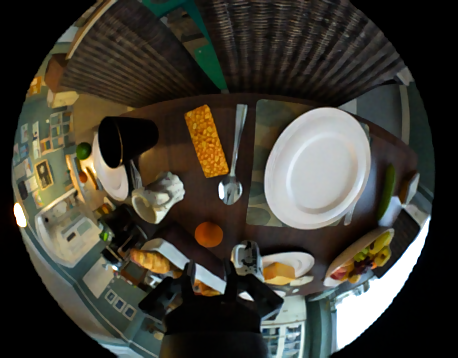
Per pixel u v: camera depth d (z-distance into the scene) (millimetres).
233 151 193
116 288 1537
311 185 186
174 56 185
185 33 599
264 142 187
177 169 245
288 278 244
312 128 147
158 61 191
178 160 237
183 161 235
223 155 203
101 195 405
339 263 192
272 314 58
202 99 185
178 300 589
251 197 227
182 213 290
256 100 170
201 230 242
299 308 1214
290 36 109
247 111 179
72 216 3198
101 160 294
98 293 1049
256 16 84
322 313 854
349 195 164
